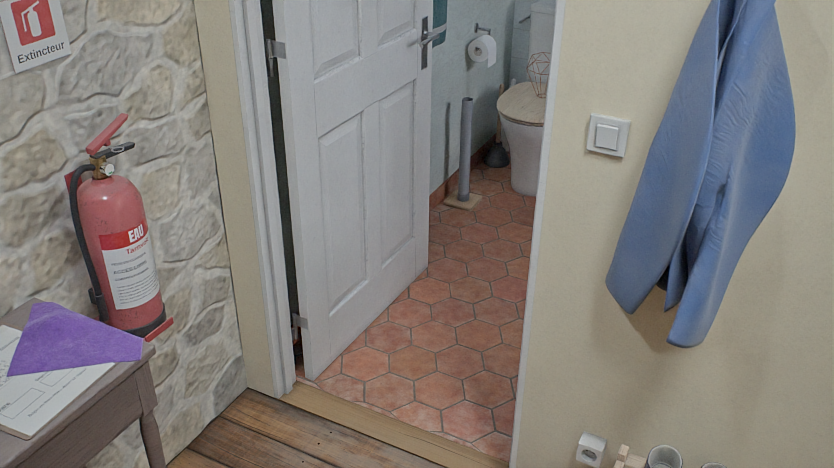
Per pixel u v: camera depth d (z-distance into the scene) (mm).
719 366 1733
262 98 2065
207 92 2071
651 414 1882
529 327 1934
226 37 1952
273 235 2274
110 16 1736
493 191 3805
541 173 1716
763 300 1611
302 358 2740
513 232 3480
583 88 1579
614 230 1697
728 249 1534
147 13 1823
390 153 2690
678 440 1881
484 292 3088
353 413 2512
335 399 2565
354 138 2455
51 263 1762
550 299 1863
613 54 1518
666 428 1881
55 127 1681
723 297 1650
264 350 2479
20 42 1547
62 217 1758
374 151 2581
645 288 1587
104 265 1729
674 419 1857
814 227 1493
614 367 1868
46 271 1754
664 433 1891
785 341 1631
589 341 1867
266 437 2423
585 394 1949
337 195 2456
